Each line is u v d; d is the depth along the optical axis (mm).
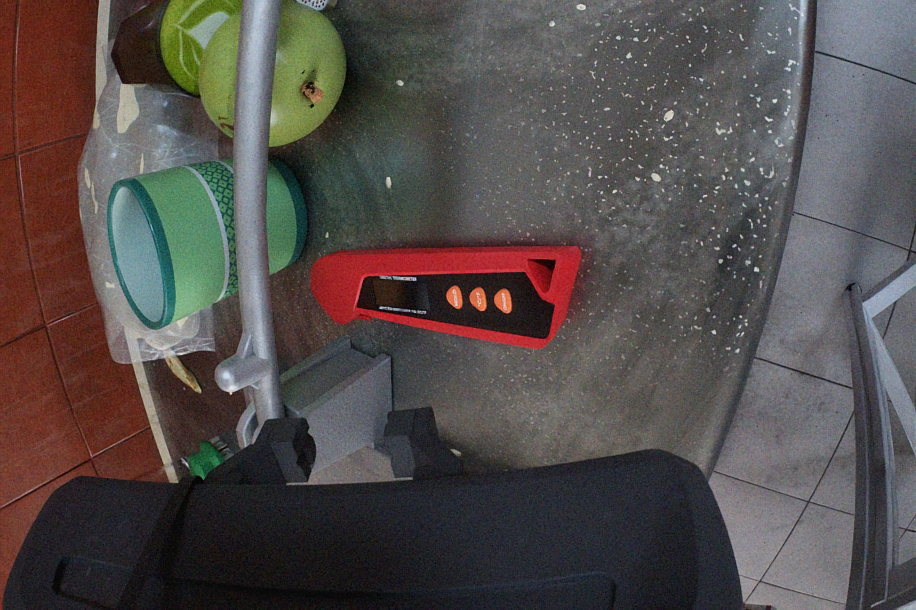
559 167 235
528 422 289
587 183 230
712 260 208
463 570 104
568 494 121
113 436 609
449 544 111
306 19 231
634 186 219
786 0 156
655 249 223
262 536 116
